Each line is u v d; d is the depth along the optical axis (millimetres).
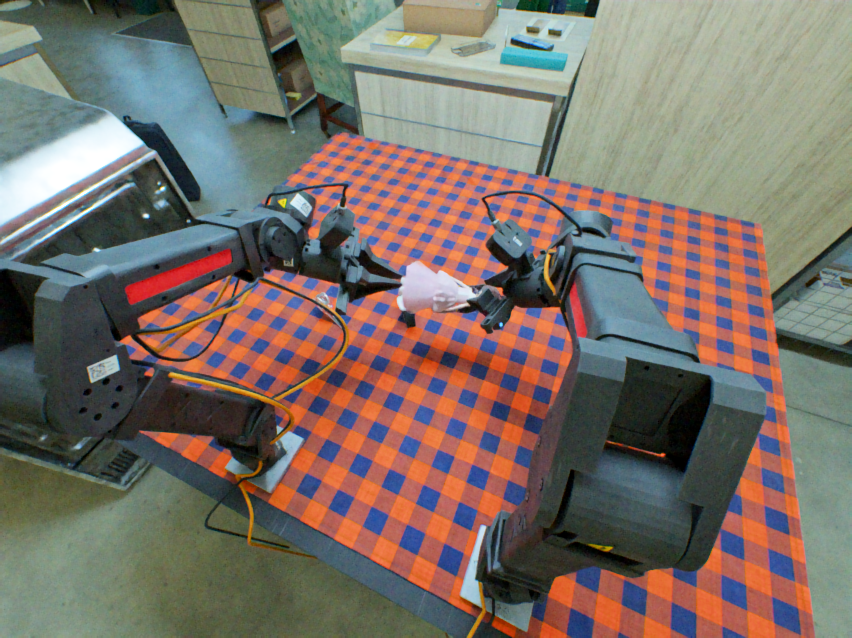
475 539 533
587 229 434
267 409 510
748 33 872
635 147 1150
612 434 212
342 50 1281
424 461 598
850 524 1186
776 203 1114
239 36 2321
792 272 1249
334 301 799
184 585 1131
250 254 423
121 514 1250
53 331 239
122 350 282
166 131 2784
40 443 970
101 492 1293
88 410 266
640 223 925
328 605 1094
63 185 817
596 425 188
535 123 1225
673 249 868
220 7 2219
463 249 884
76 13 4569
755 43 880
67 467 1073
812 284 1314
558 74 1118
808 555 1140
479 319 762
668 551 188
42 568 1165
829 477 1269
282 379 691
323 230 488
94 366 263
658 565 196
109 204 911
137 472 1277
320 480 584
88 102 3103
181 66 3512
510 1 3166
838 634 1031
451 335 740
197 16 2324
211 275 377
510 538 348
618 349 193
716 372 184
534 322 754
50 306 237
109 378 276
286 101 2717
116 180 899
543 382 675
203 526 1224
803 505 1221
